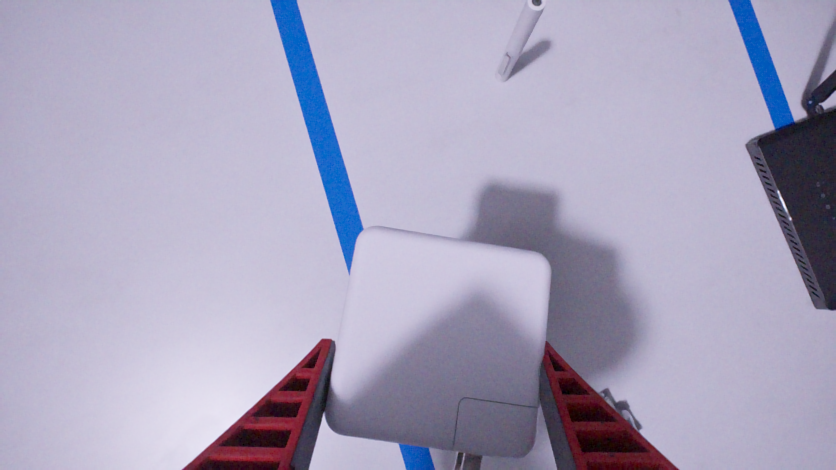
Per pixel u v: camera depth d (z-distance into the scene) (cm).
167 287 39.1
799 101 45.1
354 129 41.6
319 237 40.4
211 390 38.5
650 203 42.9
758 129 44.5
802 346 42.7
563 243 42.0
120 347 38.3
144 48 40.9
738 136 44.3
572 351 41.0
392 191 41.3
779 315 42.8
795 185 41.8
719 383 41.7
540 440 40.1
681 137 43.8
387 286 16.1
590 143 43.1
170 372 38.4
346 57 42.2
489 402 15.5
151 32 41.1
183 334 38.8
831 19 46.3
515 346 16.0
